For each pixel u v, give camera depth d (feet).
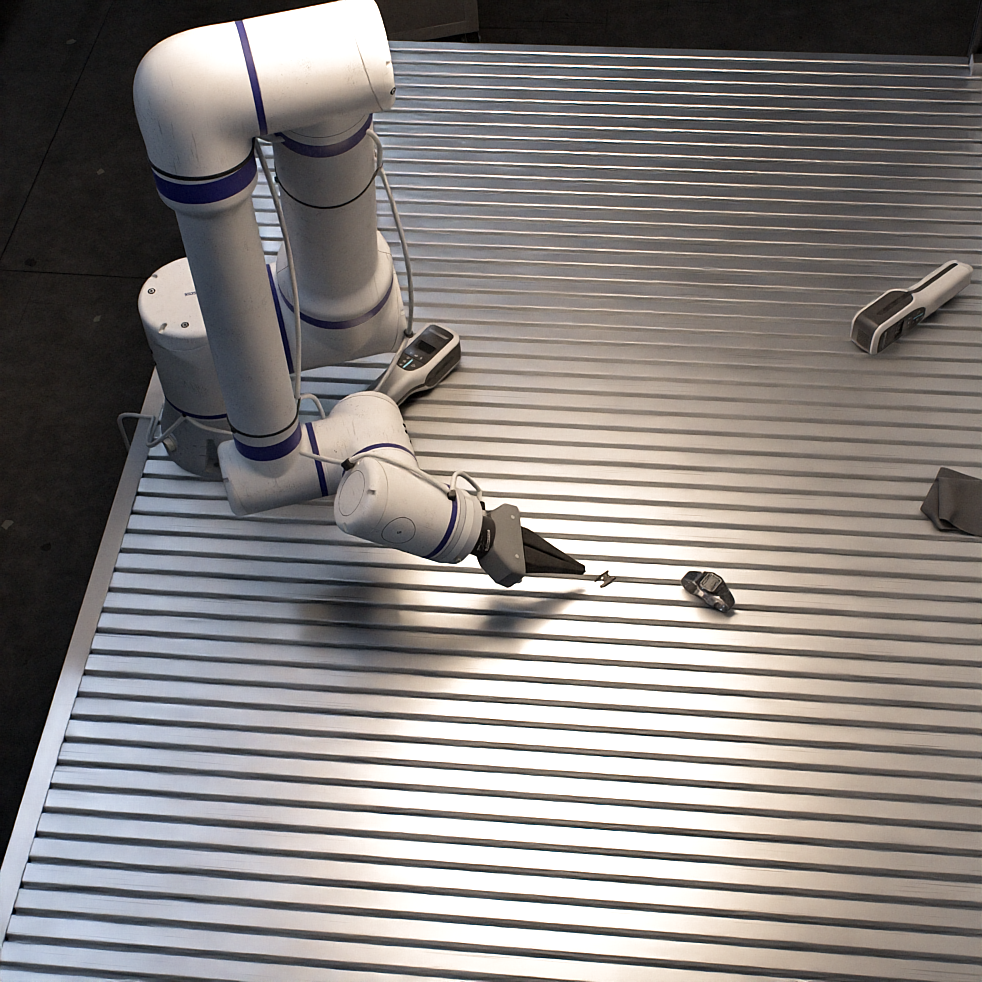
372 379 8.150
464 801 6.682
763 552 7.394
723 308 8.353
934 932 6.295
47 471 11.186
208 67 5.415
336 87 5.514
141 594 7.394
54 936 6.394
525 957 6.261
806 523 7.485
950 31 13.770
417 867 6.511
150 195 12.905
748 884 6.408
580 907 6.377
